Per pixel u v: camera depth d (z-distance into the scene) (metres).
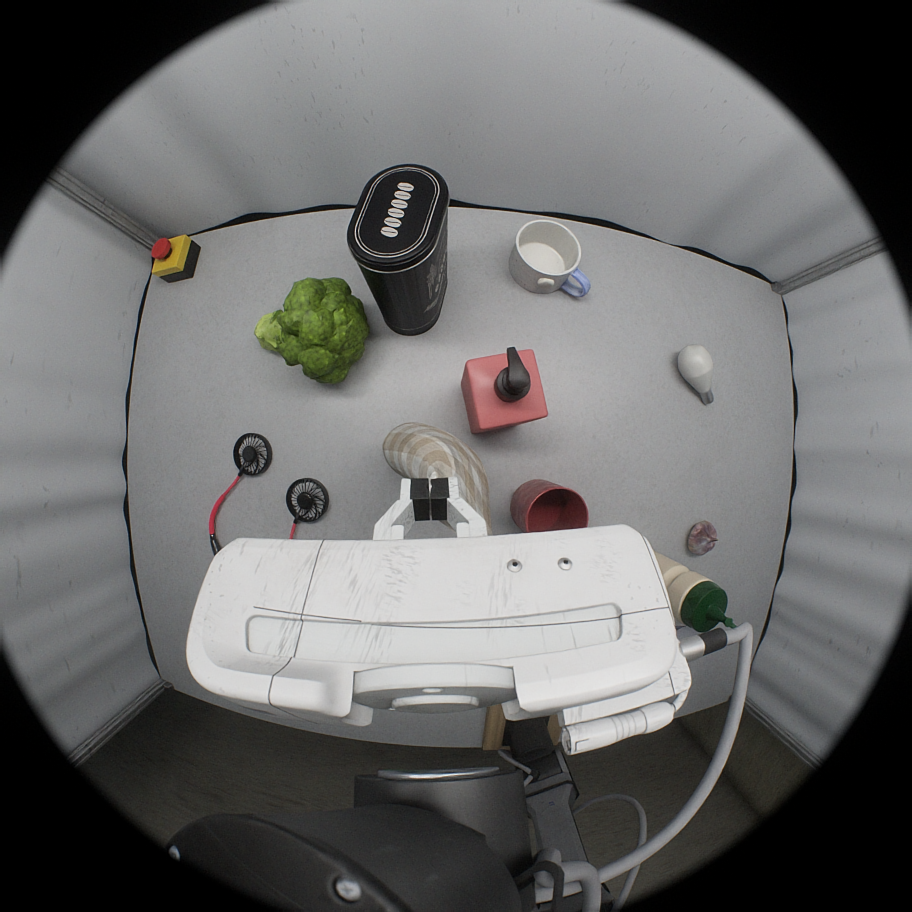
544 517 0.483
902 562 0.209
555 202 0.447
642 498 0.487
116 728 0.316
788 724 0.335
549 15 0.134
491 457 0.484
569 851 0.200
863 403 0.314
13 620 0.199
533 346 0.480
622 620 0.109
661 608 0.110
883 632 0.208
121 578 0.458
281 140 0.308
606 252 0.476
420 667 0.088
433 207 0.271
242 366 0.479
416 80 0.239
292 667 0.094
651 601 0.113
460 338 0.480
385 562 0.131
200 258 0.473
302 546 0.136
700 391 0.460
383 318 0.477
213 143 0.279
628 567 0.126
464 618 0.113
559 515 0.484
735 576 0.492
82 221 0.273
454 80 0.236
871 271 0.239
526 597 0.119
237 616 0.109
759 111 0.151
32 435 0.269
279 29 0.137
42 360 0.274
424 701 0.093
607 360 0.481
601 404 0.483
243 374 0.479
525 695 0.091
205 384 0.479
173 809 0.382
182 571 0.488
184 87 0.169
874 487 0.290
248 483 0.484
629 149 0.301
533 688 0.093
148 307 0.474
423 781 0.065
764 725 0.380
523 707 0.089
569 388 0.482
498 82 0.231
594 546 0.135
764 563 0.492
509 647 0.107
